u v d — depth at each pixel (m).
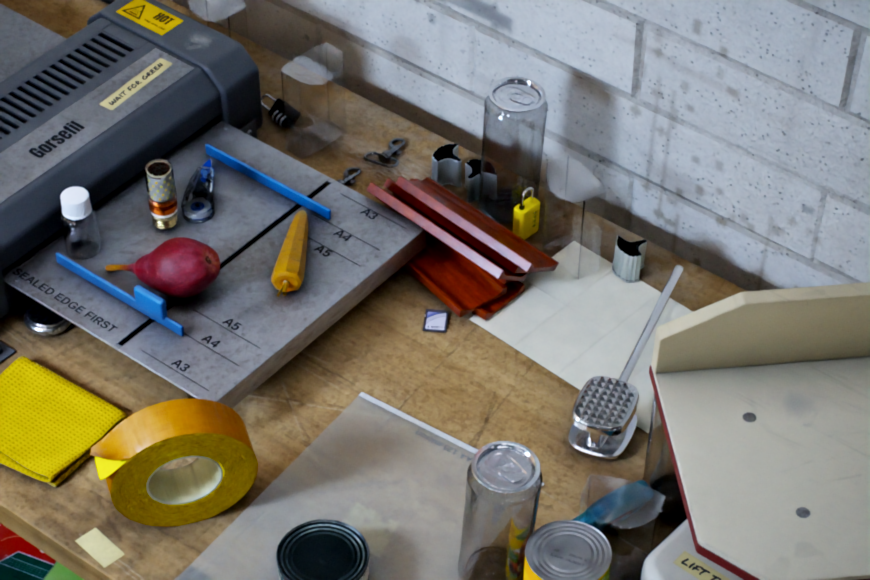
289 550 1.930
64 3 2.560
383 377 2.126
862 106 2.026
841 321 1.795
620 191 2.333
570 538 1.857
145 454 1.896
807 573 1.668
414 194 2.218
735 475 1.739
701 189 2.246
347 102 2.432
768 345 1.808
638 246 2.221
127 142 2.209
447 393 2.111
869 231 2.125
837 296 1.771
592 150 2.321
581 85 2.265
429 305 2.199
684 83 2.162
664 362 1.809
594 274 2.233
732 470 1.743
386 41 2.433
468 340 2.164
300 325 2.093
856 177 2.089
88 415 2.071
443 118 2.454
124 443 1.906
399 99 2.485
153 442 1.890
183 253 2.072
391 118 2.412
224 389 2.031
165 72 2.269
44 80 2.264
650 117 2.227
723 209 2.244
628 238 2.274
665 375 1.818
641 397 2.109
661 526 1.993
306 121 2.407
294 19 2.520
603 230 2.282
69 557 1.978
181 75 2.265
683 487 1.737
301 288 2.130
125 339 2.086
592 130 2.300
